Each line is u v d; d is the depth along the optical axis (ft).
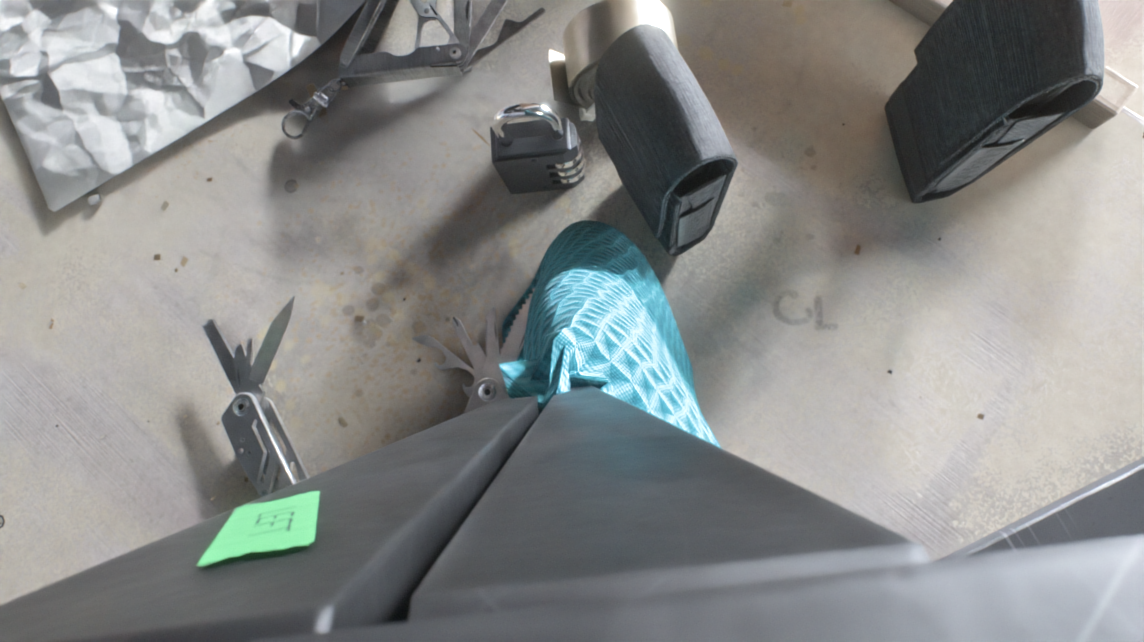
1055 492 0.920
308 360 1.058
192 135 1.142
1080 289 0.958
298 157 1.115
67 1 1.203
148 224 1.123
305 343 1.063
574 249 0.781
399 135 1.103
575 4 1.107
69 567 1.044
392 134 1.104
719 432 0.978
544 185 1.036
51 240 1.136
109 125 1.154
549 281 0.645
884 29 1.047
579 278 0.611
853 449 0.955
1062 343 0.949
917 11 1.030
